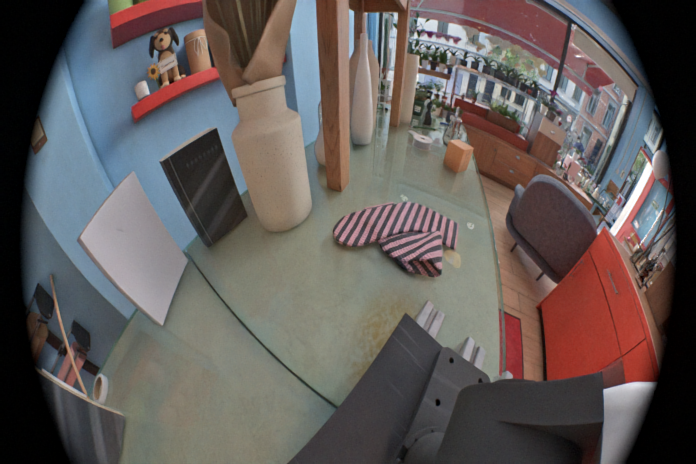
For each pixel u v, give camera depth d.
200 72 0.692
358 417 0.131
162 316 0.201
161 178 0.857
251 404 0.164
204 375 0.175
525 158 1.894
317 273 0.281
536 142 1.737
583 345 0.438
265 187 0.263
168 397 0.143
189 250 0.312
